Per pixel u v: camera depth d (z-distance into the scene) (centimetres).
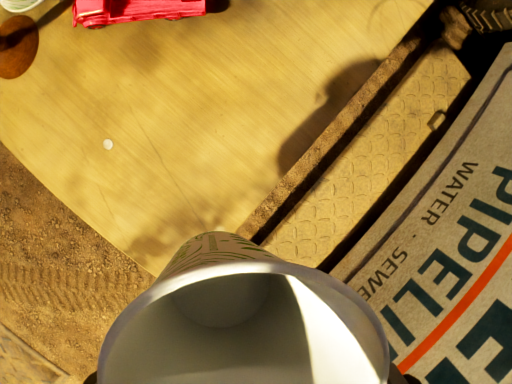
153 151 28.4
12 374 113.3
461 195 48.7
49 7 24.4
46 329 112.2
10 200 101.2
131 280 113.4
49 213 104.6
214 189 29.8
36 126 26.3
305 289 13.2
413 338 38.4
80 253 108.9
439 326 36.4
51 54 25.4
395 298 46.2
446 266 42.3
